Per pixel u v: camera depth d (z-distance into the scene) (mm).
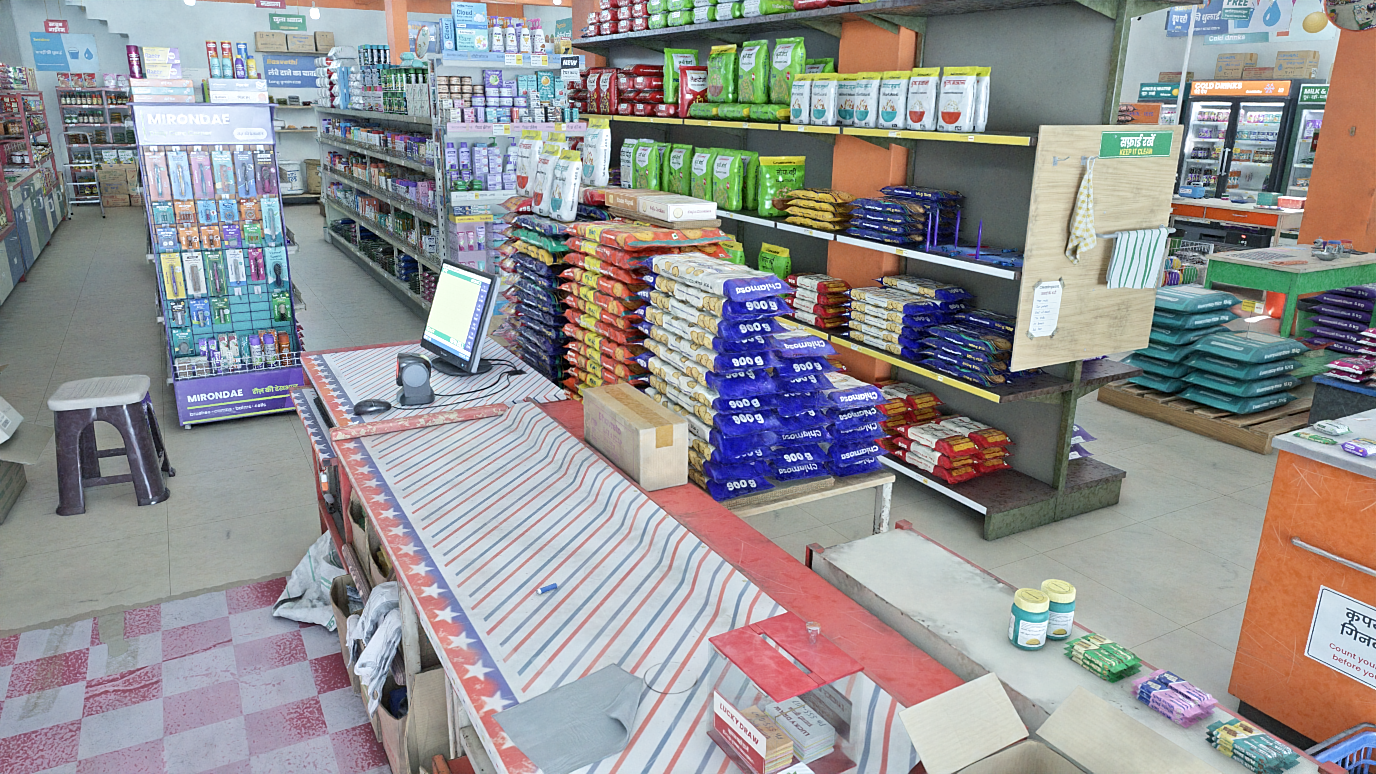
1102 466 4117
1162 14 11696
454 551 1939
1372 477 2245
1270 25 10572
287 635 3022
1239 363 4855
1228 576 3478
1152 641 3051
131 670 2829
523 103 6108
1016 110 3805
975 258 3663
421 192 6854
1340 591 2366
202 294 4992
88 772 2403
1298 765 1312
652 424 2220
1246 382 4844
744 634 1353
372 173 8367
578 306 2949
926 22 4172
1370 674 2330
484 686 1497
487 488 2252
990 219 4002
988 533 3720
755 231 5628
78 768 2417
